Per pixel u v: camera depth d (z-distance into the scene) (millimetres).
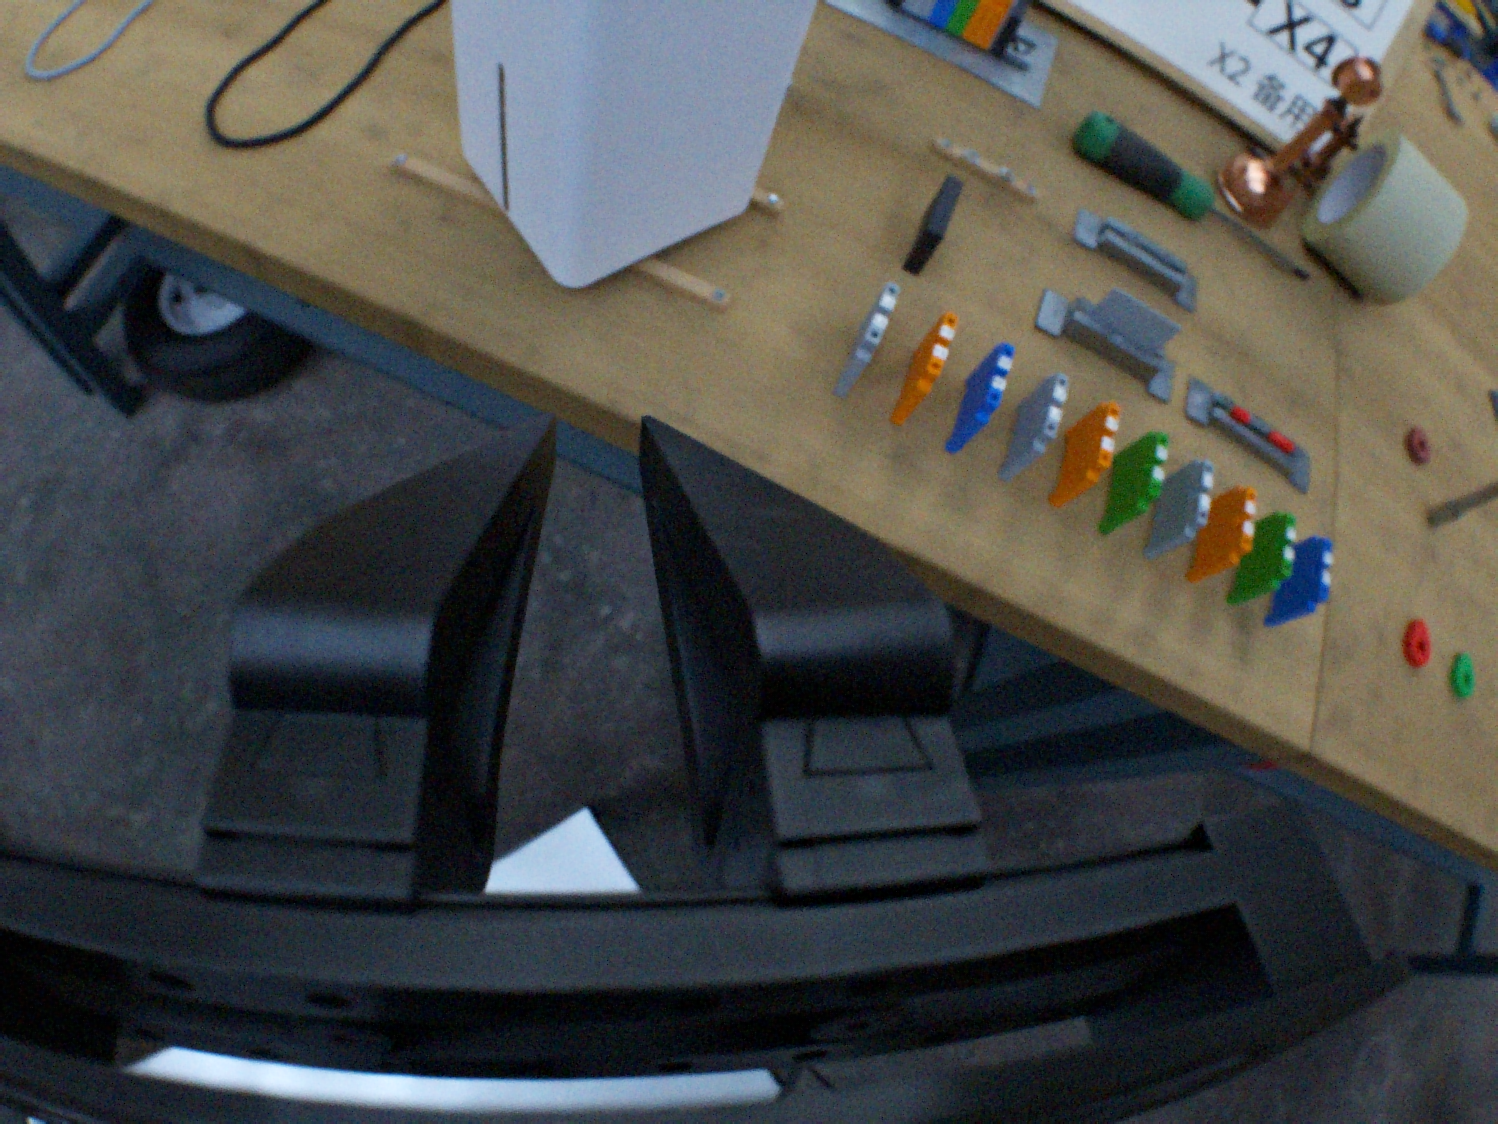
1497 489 413
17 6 356
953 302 421
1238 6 491
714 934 62
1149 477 364
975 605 392
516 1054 72
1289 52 499
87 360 901
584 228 319
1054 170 477
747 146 339
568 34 228
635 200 323
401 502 92
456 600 78
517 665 1088
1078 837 1185
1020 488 394
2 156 346
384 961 55
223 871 56
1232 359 463
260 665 66
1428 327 549
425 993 55
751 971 60
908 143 453
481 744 102
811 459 373
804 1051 79
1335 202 520
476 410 954
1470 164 718
